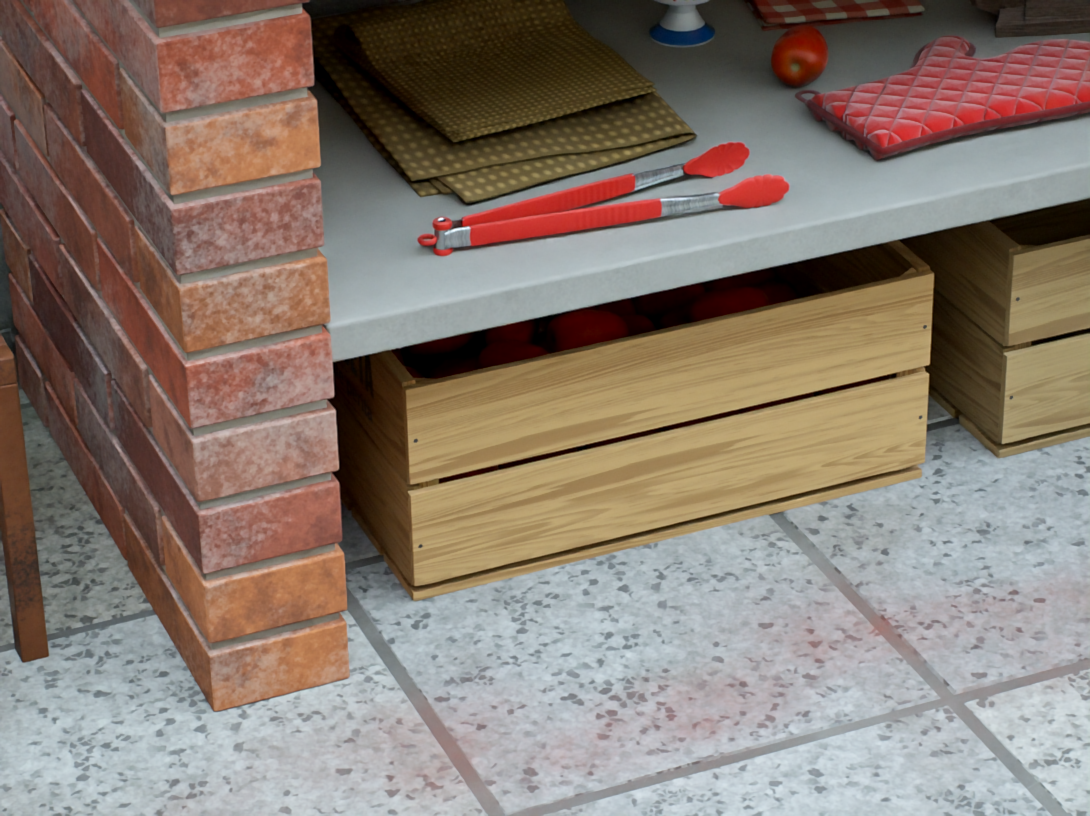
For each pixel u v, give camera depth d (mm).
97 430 2809
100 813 2508
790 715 2603
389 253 2608
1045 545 2820
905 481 2921
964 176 2712
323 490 2560
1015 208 2719
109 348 2689
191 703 2634
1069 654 2671
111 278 2629
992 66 2843
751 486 2845
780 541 2833
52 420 2997
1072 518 2858
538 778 2537
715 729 2589
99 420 2795
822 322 2790
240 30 2341
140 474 2710
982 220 2712
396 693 2640
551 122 2797
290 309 2469
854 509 2880
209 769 2555
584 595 2765
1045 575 2777
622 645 2697
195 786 2535
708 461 2813
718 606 2745
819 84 2884
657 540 2837
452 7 2923
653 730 2590
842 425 2854
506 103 2791
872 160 2743
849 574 2785
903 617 2724
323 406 2531
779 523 2865
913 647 2685
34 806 2518
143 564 2751
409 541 2735
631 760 2555
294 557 2588
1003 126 2780
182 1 2312
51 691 2654
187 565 2598
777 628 2714
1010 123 2772
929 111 2763
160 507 2665
